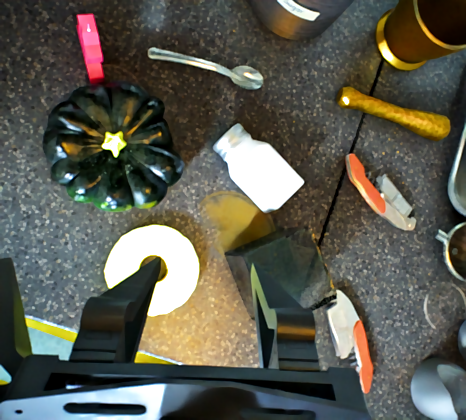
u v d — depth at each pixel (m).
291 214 0.551
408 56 0.577
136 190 0.445
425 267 0.602
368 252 0.579
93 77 0.467
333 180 0.571
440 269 0.608
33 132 0.474
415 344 0.589
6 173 0.464
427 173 0.613
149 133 0.455
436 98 0.627
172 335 0.500
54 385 0.203
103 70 0.499
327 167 0.570
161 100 0.468
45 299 0.466
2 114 0.467
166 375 0.205
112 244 0.488
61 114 0.429
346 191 0.576
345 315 0.551
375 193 0.572
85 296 0.477
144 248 0.483
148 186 0.447
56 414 0.191
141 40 0.513
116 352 0.213
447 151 0.626
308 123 0.567
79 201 0.444
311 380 0.211
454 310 0.610
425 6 0.593
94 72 0.468
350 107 0.567
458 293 0.614
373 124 0.594
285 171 0.501
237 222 0.530
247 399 0.192
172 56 0.513
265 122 0.550
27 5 0.481
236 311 0.523
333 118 0.578
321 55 0.579
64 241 0.475
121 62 0.505
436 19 0.597
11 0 0.477
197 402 0.191
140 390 0.186
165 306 0.485
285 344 0.231
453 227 0.589
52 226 0.472
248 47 0.551
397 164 0.601
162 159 0.454
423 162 0.613
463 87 0.641
